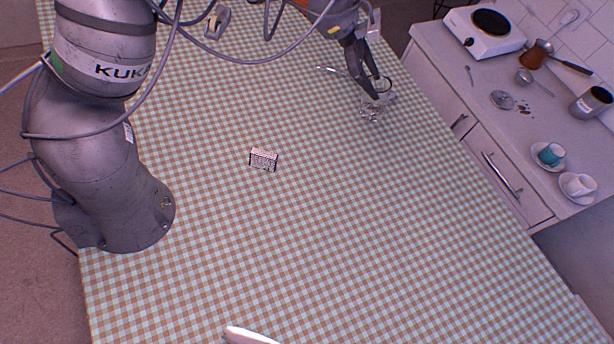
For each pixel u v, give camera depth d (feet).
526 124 4.126
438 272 3.494
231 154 3.767
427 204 3.868
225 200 3.495
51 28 4.210
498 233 3.835
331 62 4.733
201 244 3.241
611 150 4.143
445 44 4.627
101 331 2.777
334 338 3.033
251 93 4.233
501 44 4.439
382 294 3.292
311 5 2.389
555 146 3.794
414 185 3.965
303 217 3.544
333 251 3.419
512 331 3.326
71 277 5.214
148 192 2.803
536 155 3.882
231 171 3.666
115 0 1.602
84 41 1.607
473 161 4.285
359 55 2.769
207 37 4.547
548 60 4.705
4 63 6.863
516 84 4.459
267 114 4.116
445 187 4.022
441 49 4.561
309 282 3.233
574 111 4.302
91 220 2.764
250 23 4.847
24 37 6.712
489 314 3.370
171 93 4.034
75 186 2.081
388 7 9.911
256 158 3.581
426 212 3.815
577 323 3.475
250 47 4.617
